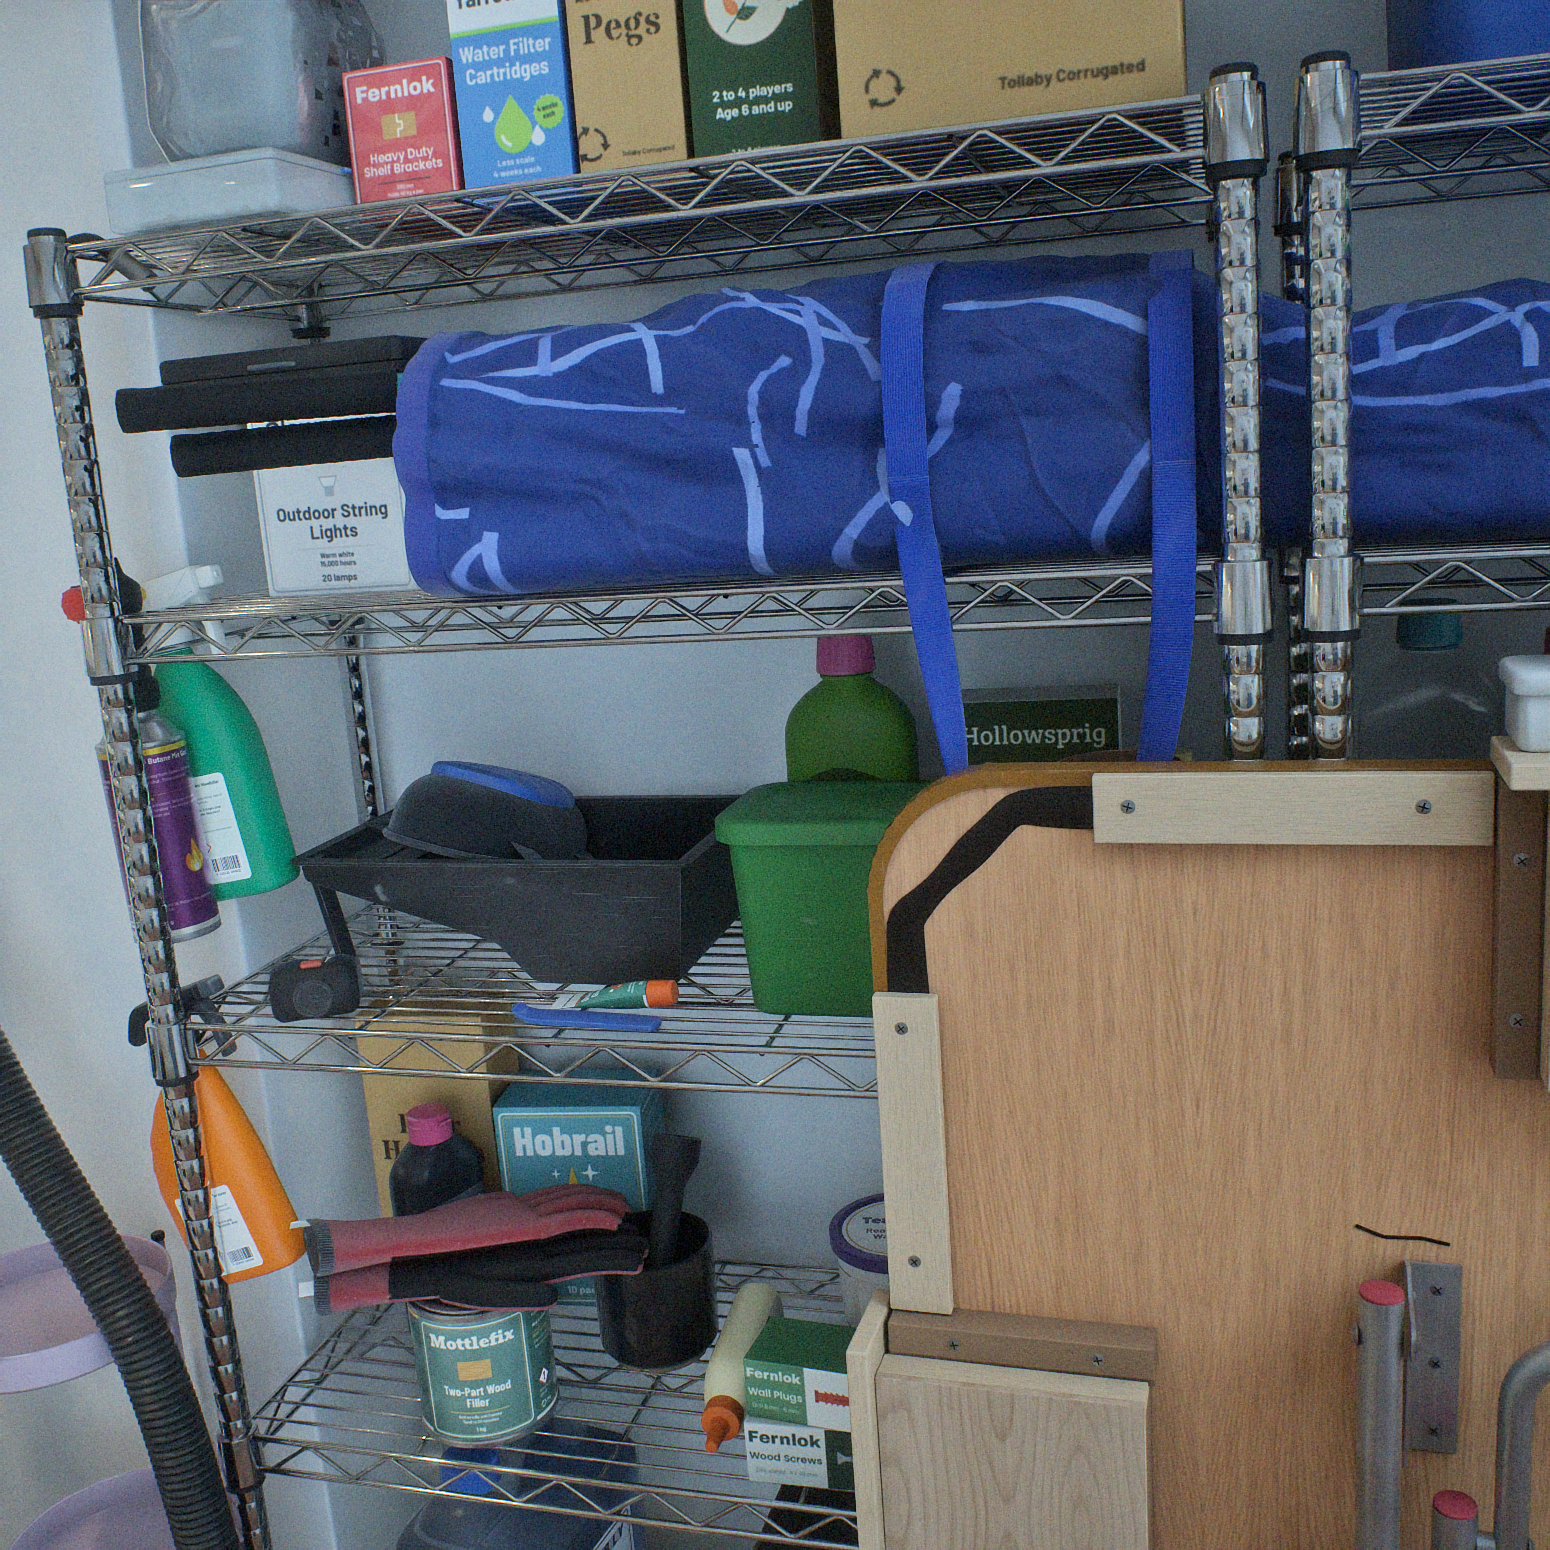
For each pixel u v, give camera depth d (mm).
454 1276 1189
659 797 1360
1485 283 1167
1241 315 855
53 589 1293
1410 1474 926
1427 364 863
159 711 1215
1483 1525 919
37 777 1339
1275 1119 908
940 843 936
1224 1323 943
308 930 1413
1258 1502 960
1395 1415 866
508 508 969
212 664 1282
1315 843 857
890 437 920
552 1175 1375
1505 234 1157
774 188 1057
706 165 928
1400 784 836
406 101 1044
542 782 1286
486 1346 1189
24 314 1245
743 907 1082
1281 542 921
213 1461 1202
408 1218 1224
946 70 903
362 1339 1427
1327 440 856
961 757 957
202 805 1218
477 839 1198
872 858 950
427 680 1484
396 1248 1174
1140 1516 930
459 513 974
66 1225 1174
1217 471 903
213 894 1205
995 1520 961
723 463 943
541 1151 1371
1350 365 850
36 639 1308
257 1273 1223
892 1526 985
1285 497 898
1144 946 911
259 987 1338
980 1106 963
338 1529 1437
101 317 1226
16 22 1192
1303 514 898
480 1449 1264
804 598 1136
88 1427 1488
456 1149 1348
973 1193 977
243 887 1224
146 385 1227
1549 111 802
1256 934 889
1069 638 1310
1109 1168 946
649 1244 1242
